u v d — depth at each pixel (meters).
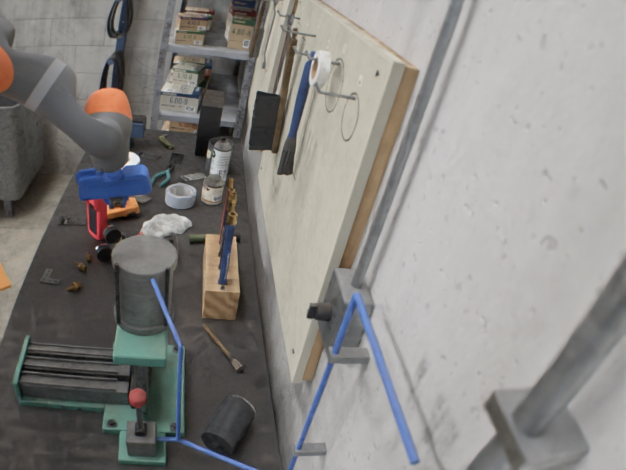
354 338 0.715
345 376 0.774
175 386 1.075
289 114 1.154
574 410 0.317
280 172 1.019
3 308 2.128
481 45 0.447
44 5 2.337
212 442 0.965
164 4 2.596
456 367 0.473
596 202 0.308
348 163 0.702
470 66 0.468
